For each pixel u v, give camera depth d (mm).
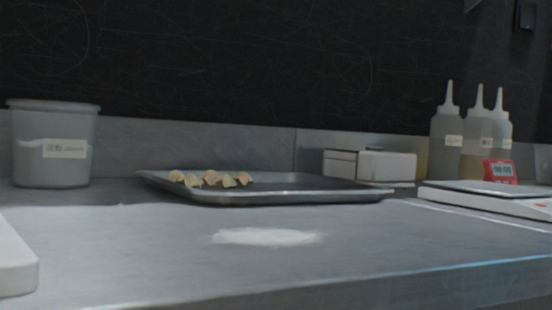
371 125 1188
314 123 1107
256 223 555
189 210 609
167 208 614
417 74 1248
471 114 1197
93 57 867
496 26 1379
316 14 1085
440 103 1296
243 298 328
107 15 872
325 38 1102
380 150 1020
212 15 968
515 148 1433
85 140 705
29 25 814
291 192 683
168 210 600
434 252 471
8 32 800
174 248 424
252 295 331
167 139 923
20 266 290
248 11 1005
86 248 406
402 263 423
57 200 620
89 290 309
